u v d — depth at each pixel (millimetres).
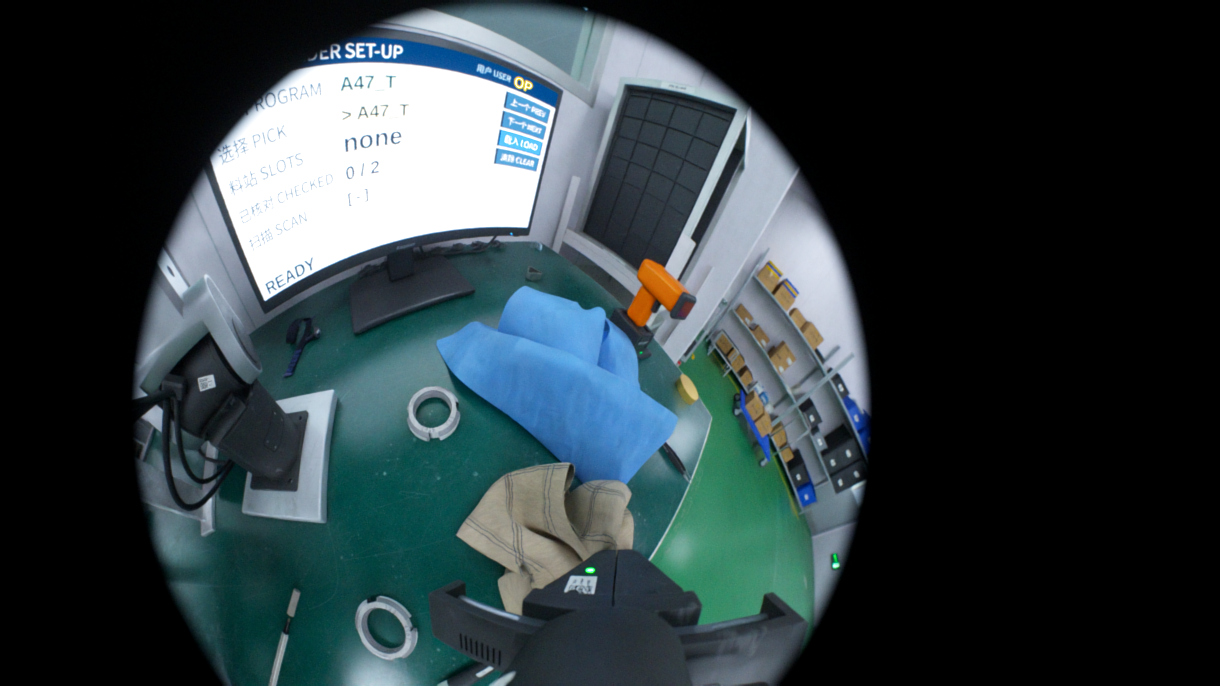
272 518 135
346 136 92
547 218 569
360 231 205
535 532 191
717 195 228
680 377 355
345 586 133
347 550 152
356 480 189
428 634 131
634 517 217
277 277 156
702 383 1831
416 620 136
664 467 259
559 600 65
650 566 85
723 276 545
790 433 1545
